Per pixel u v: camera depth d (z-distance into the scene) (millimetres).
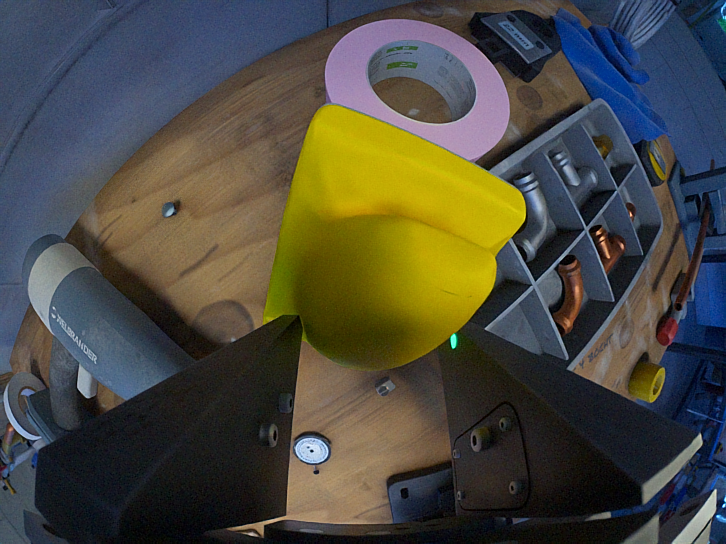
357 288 59
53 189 127
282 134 199
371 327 58
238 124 195
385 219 54
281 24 174
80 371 136
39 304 109
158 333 158
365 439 203
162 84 151
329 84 155
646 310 238
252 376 56
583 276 214
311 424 200
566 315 195
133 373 128
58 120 89
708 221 205
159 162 188
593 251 187
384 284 52
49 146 96
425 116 210
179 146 190
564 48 225
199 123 192
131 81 123
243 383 50
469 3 218
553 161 204
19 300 146
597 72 218
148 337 147
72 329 116
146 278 187
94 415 176
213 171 194
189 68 157
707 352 673
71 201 158
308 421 199
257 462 51
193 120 191
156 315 188
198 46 143
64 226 169
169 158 189
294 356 96
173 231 190
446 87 199
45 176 110
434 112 211
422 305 51
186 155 191
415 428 207
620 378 233
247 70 196
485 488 51
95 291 138
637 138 210
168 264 190
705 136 707
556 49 199
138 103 148
